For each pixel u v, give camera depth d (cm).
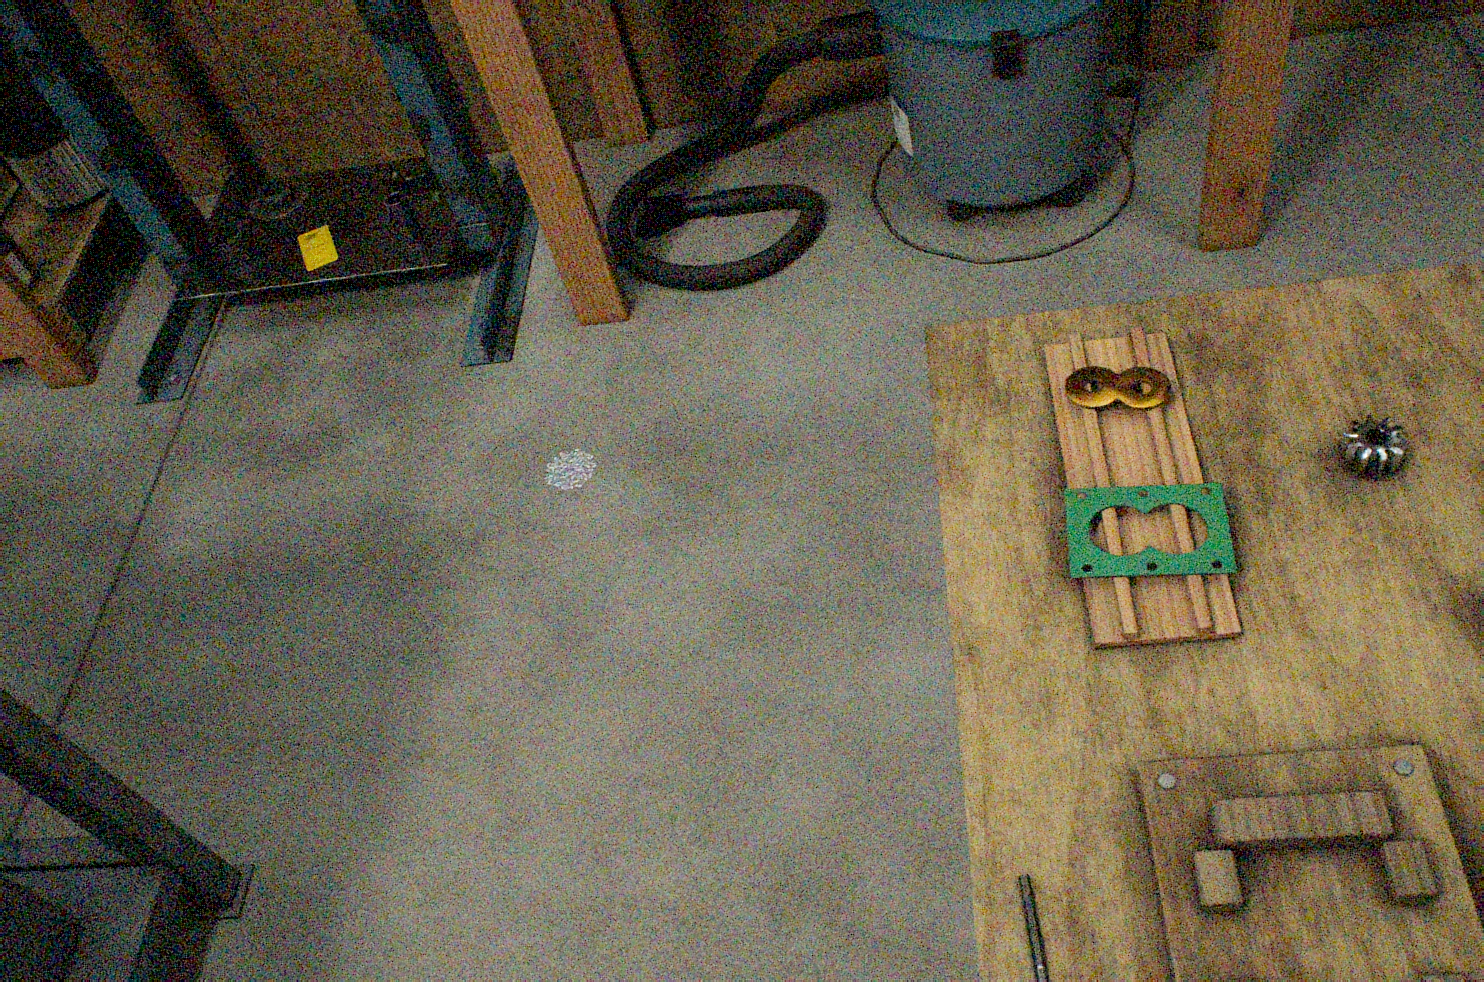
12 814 184.6
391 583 198.4
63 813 144.6
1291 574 72.3
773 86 252.2
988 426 83.5
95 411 239.0
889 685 170.3
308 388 231.4
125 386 242.0
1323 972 57.3
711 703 173.9
